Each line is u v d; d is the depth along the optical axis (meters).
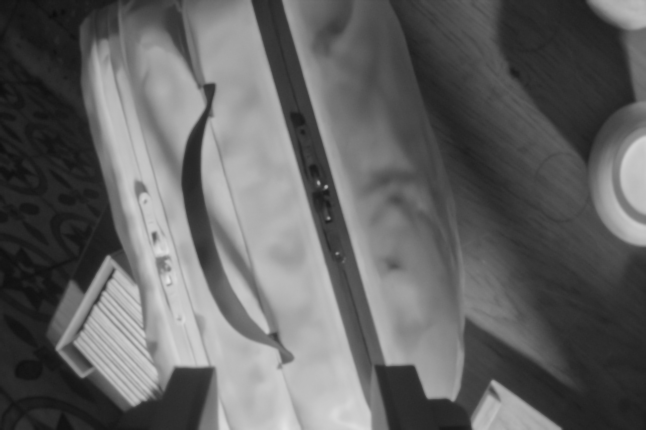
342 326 0.349
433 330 0.362
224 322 0.357
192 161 0.314
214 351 0.360
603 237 0.670
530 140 0.675
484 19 0.673
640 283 0.667
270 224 0.351
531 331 0.689
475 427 0.647
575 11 0.657
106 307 0.670
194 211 0.310
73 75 1.548
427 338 0.358
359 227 0.344
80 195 1.250
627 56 0.652
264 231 0.351
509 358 0.695
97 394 0.843
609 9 0.606
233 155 0.351
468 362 0.702
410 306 0.355
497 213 0.686
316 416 0.354
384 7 0.504
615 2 0.591
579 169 0.669
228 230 0.354
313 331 0.349
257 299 0.355
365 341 0.349
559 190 0.674
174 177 0.356
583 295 0.677
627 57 0.652
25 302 0.889
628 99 0.655
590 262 0.674
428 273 0.365
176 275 0.362
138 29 0.359
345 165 0.345
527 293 0.687
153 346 0.373
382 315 0.345
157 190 0.361
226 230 0.354
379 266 0.346
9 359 0.782
